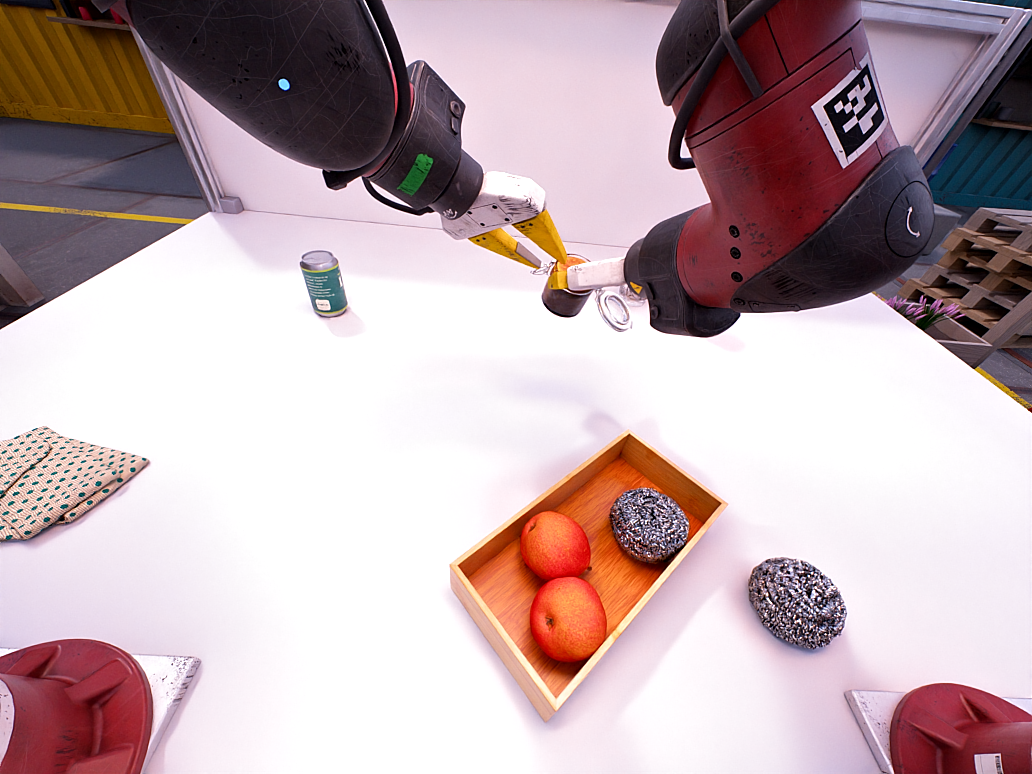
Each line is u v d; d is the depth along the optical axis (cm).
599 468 53.5
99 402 56.9
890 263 20.6
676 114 22.6
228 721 33.0
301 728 33.1
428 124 31.3
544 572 39.0
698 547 48.4
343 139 19.7
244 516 46.2
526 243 113.8
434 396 63.9
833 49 17.5
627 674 38.0
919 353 87.6
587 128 98.0
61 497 44.2
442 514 48.7
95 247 272.2
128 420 55.0
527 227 41.3
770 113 18.9
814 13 16.6
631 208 110.8
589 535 47.4
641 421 63.9
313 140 19.2
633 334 82.9
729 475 57.2
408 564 43.8
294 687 35.0
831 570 47.7
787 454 61.3
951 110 90.6
